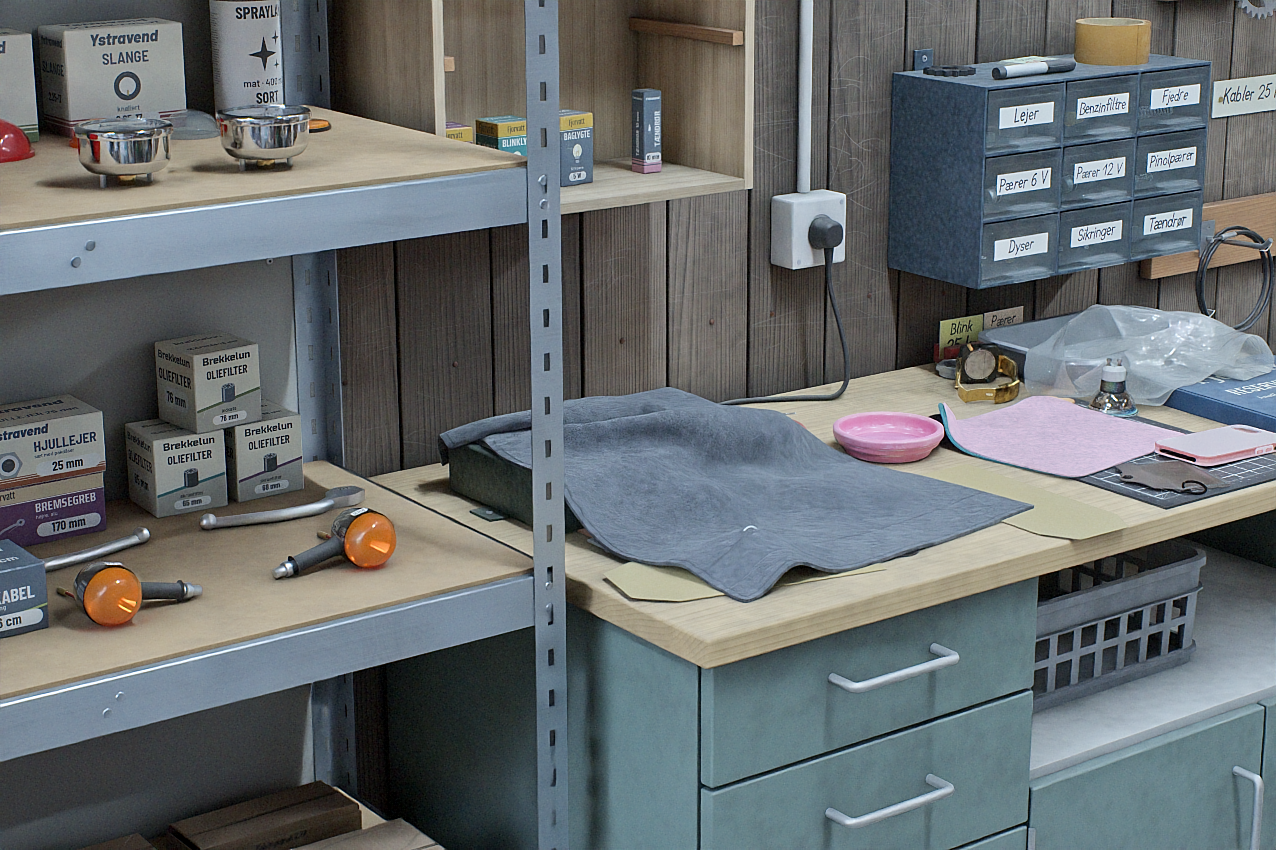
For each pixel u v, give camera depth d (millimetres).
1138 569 2809
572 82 2631
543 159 2081
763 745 2189
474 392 2652
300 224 1953
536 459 2148
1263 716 2643
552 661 2238
